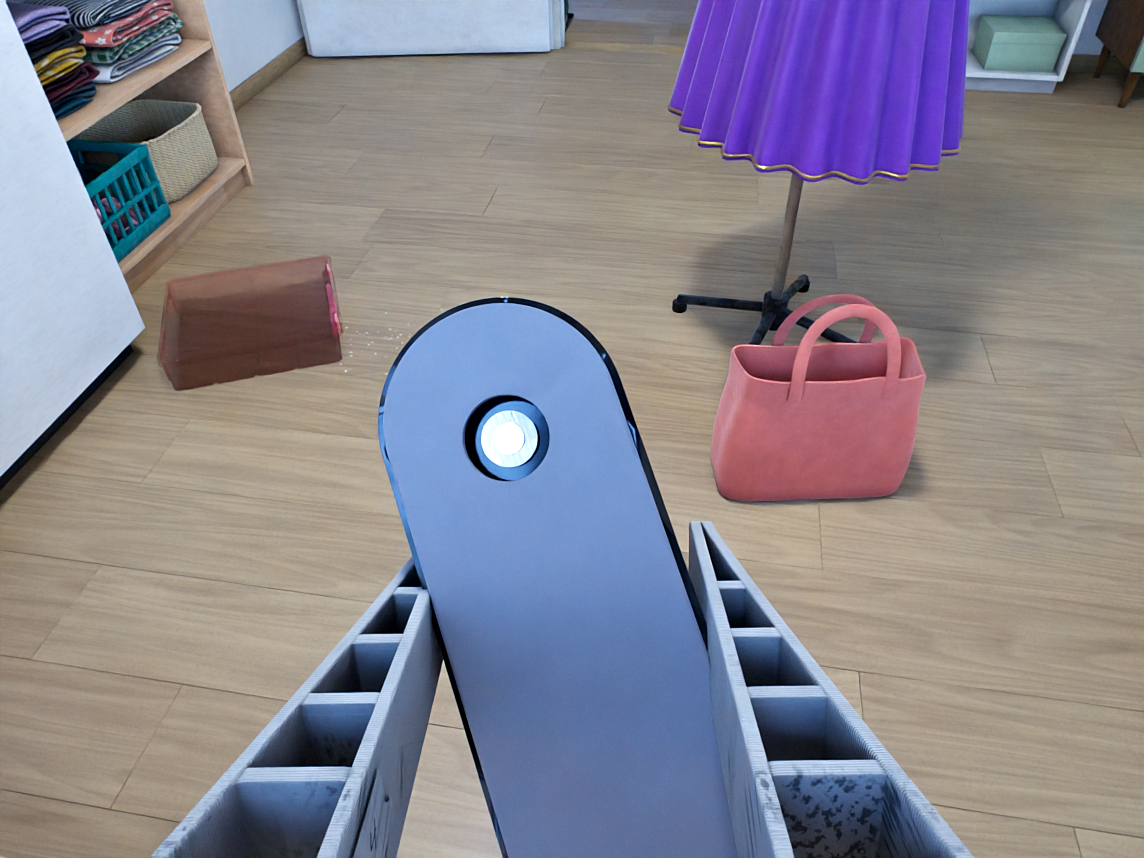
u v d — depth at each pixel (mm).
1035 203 2428
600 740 129
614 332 1961
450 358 134
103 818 1123
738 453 1464
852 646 1313
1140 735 1197
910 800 89
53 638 1338
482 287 2115
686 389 1799
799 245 2259
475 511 133
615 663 130
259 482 1599
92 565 1450
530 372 134
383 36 3393
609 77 3252
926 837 86
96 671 1292
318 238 2313
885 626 1340
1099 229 2309
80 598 1397
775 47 1347
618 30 3700
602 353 136
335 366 1872
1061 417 1718
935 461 1624
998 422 1709
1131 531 1486
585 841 128
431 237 2311
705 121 1468
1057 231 2303
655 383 1815
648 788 129
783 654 119
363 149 2761
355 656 121
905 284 2106
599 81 3220
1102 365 1848
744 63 1399
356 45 3412
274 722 104
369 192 2523
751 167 2629
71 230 1617
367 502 1557
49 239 1565
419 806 1131
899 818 91
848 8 1254
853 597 1384
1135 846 1083
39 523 1525
